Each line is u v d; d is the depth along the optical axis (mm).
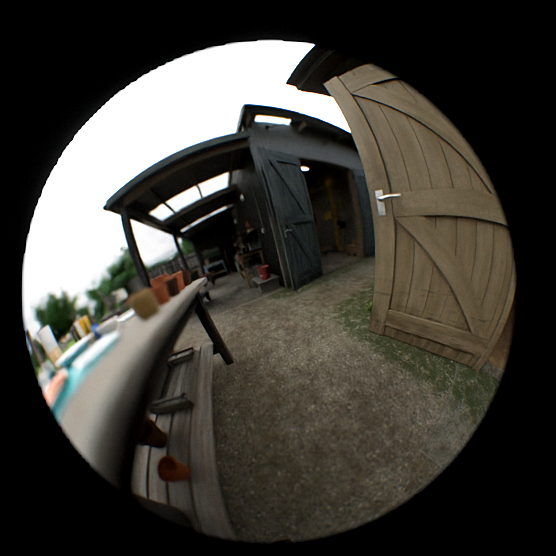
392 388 452
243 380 840
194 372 644
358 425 377
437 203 245
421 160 199
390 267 615
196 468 195
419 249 434
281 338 1188
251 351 1120
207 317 842
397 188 394
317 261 2356
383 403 411
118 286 5341
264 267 2347
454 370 253
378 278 712
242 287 3294
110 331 252
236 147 1364
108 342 175
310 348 975
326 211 4314
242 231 4386
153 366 226
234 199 3794
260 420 548
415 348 569
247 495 171
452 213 195
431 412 202
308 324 1269
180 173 1494
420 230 385
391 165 347
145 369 141
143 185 1067
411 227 422
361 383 573
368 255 2966
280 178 1606
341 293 1651
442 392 231
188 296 465
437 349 417
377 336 828
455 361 284
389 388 462
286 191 1712
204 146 1126
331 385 640
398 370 520
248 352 1116
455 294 290
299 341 1086
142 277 1453
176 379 638
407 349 600
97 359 124
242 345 1227
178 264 5622
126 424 79
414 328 558
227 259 6284
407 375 460
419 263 458
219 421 559
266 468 300
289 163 1609
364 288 1577
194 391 537
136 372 120
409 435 194
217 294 3336
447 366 311
